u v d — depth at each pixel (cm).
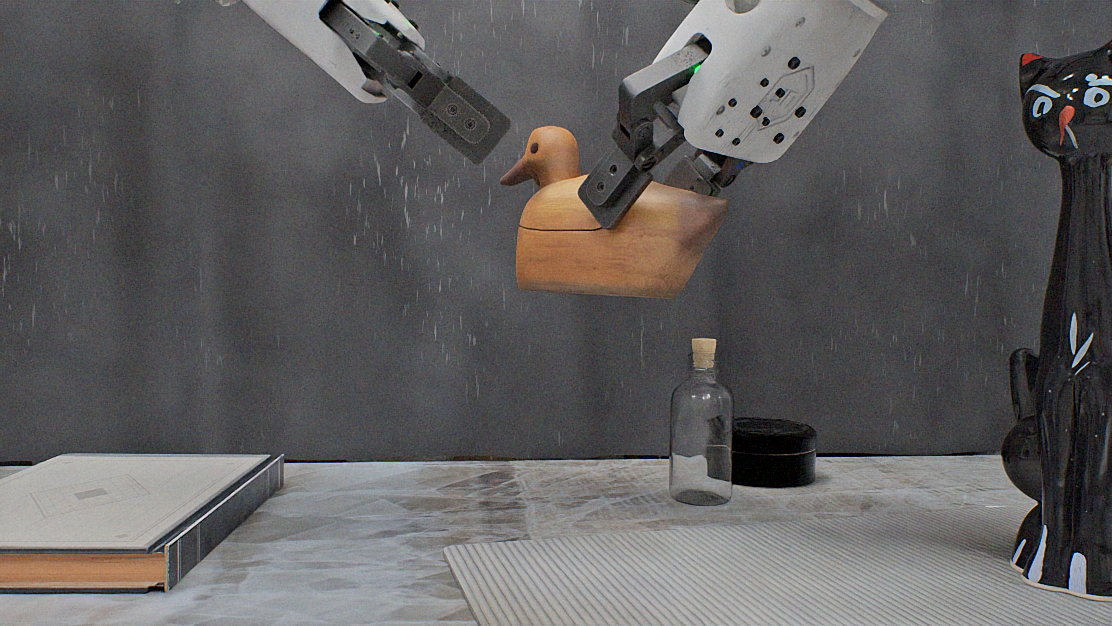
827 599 38.5
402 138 67.1
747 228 70.8
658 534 47.7
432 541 46.9
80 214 63.7
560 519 51.5
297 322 66.2
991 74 72.4
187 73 64.6
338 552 44.9
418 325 68.2
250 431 66.0
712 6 43.7
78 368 64.0
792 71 44.8
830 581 40.8
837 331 71.7
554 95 67.3
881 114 71.1
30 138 63.8
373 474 62.1
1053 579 39.9
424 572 42.1
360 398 66.8
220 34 64.1
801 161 70.3
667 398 69.7
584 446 68.6
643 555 44.1
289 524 49.7
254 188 65.4
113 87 63.8
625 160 47.6
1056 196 73.9
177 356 66.0
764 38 42.2
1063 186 41.1
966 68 71.8
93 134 63.5
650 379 69.9
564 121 67.4
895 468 66.6
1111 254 39.8
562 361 68.1
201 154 64.4
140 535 40.4
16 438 64.6
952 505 56.0
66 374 64.0
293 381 66.4
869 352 71.8
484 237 68.1
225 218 64.6
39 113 63.6
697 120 44.3
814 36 43.6
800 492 58.7
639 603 37.7
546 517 51.9
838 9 43.1
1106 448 39.1
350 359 66.6
